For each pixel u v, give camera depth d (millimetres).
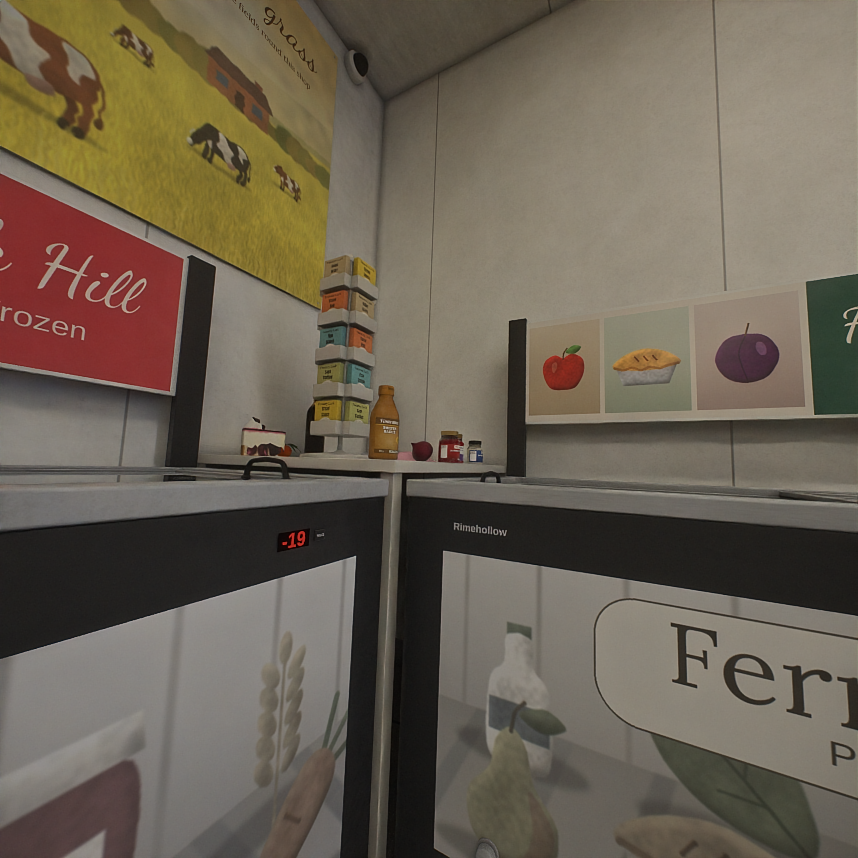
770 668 503
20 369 805
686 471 1281
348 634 661
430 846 701
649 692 564
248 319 1377
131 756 380
